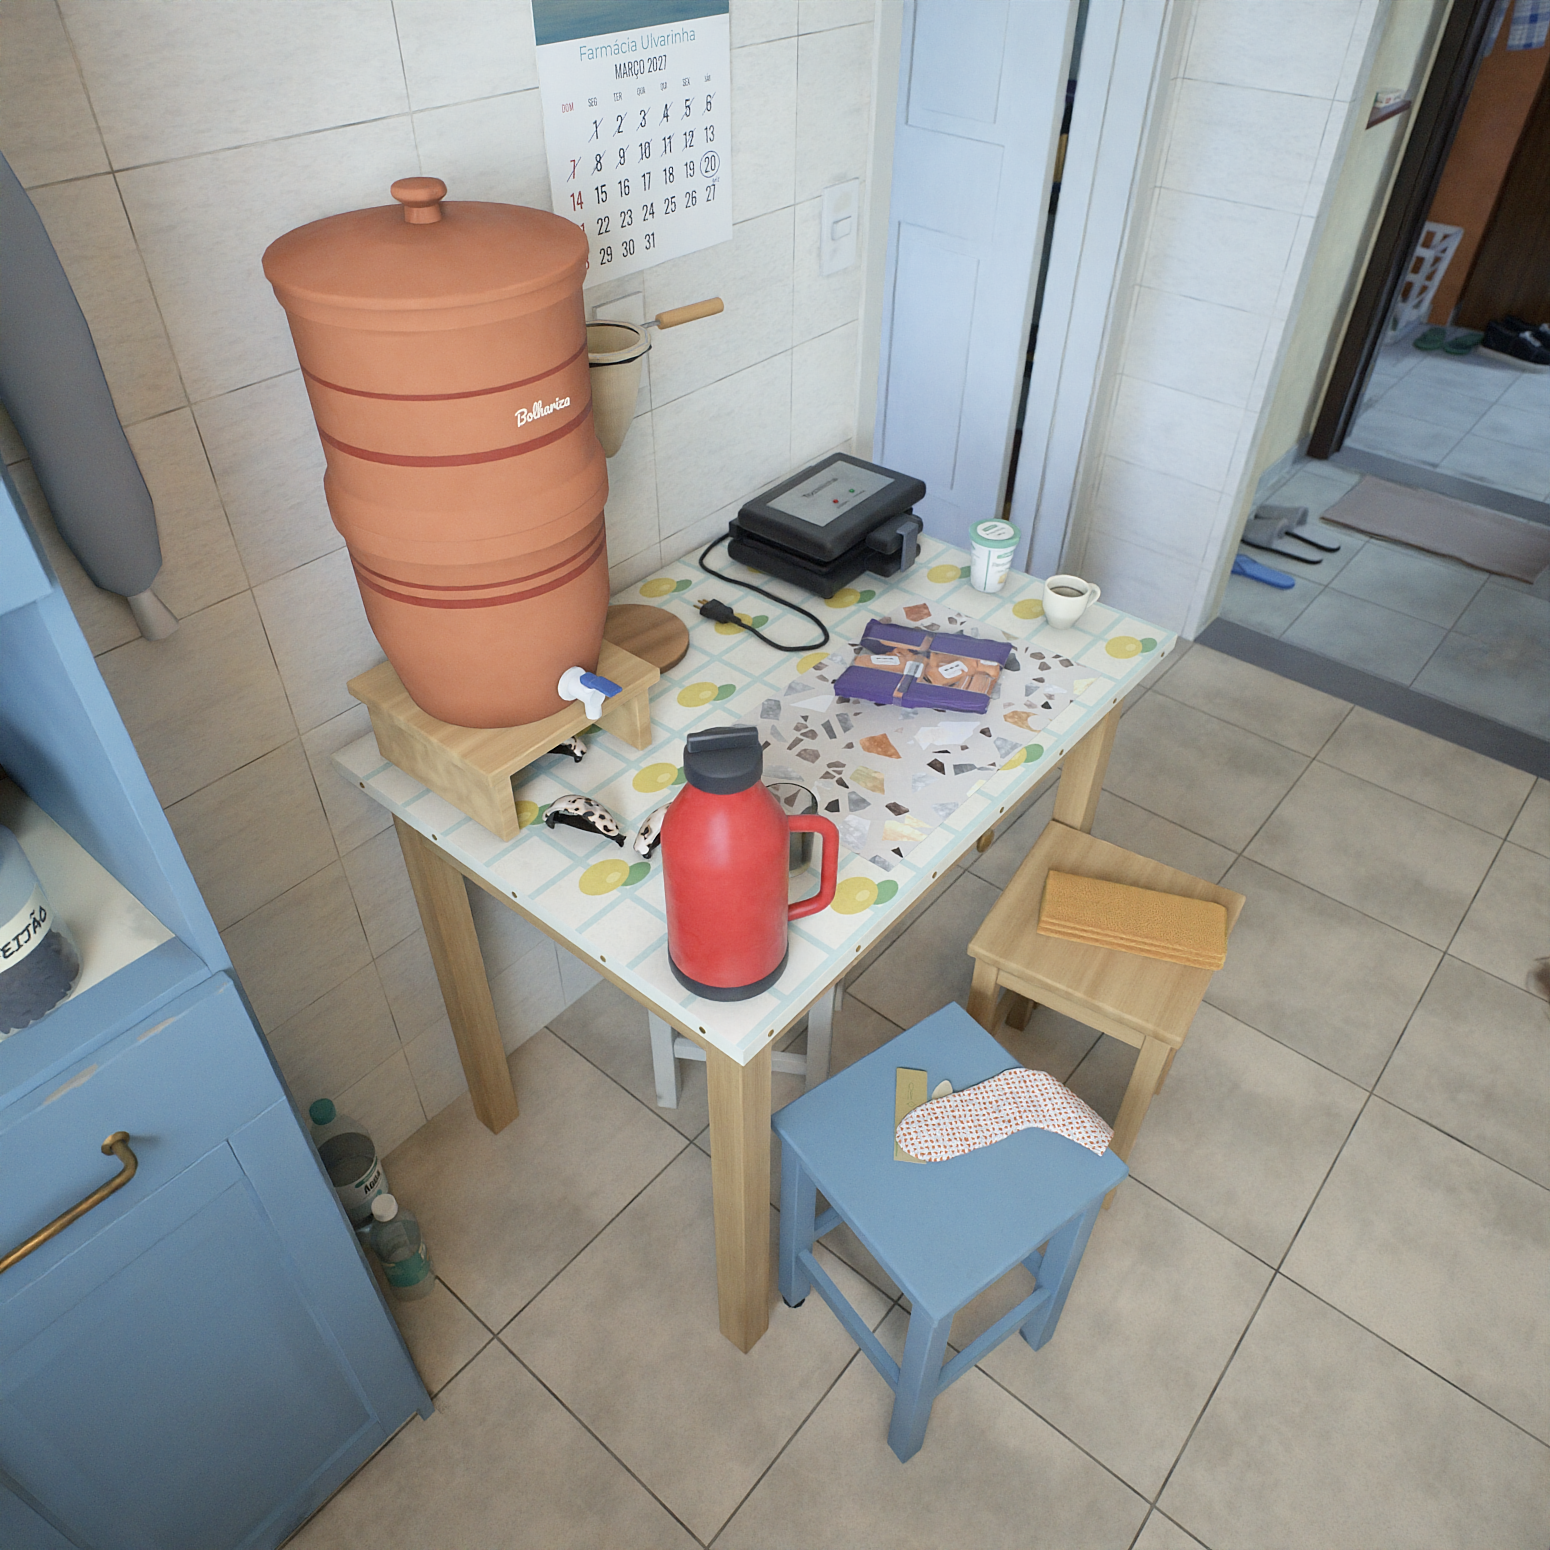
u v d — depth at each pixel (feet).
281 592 4.136
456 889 5.028
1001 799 4.376
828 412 6.226
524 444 3.396
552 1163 6.009
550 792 4.382
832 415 6.266
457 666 3.801
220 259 3.490
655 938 3.841
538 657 3.855
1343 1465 4.970
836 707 4.792
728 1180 4.392
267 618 4.138
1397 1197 5.910
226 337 3.603
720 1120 4.163
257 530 3.962
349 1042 5.438
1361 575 10.503
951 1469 4.944
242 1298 3.665
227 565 3.933
